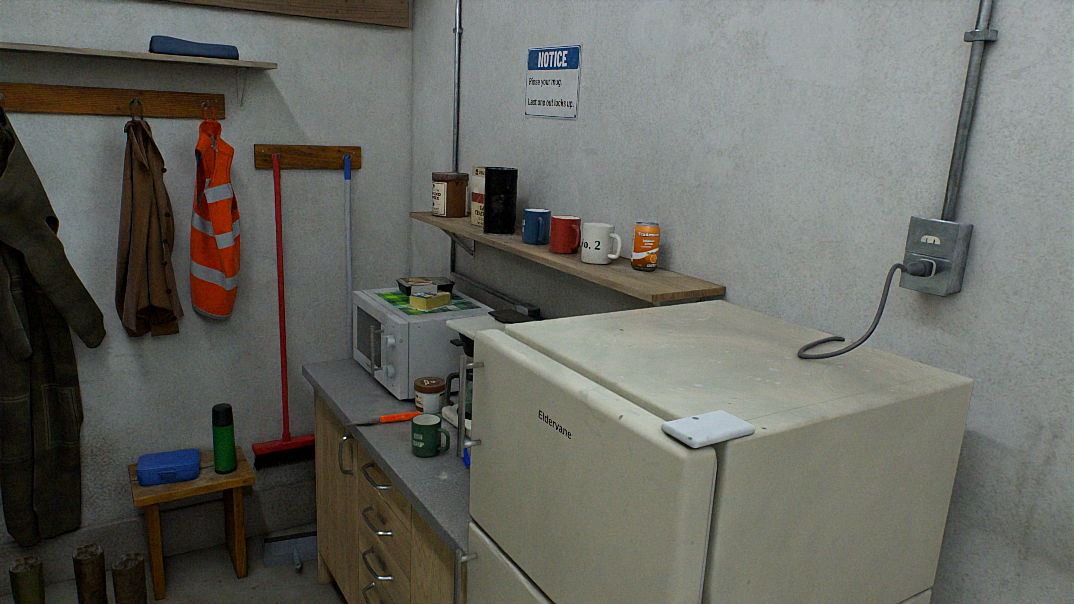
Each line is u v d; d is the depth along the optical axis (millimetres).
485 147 2618
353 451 2350
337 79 2968
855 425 1007
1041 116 1110
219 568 2968
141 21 2579
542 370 1114
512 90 2426
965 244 1206
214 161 2661
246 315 2994
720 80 1650
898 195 1314
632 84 1908
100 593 2426
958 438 1165
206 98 2722
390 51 3052
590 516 1028
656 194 1864
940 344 1272
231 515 2902
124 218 2544
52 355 2619
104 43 2539
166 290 2656
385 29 3021
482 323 2165
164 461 2739
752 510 931
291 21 2830
